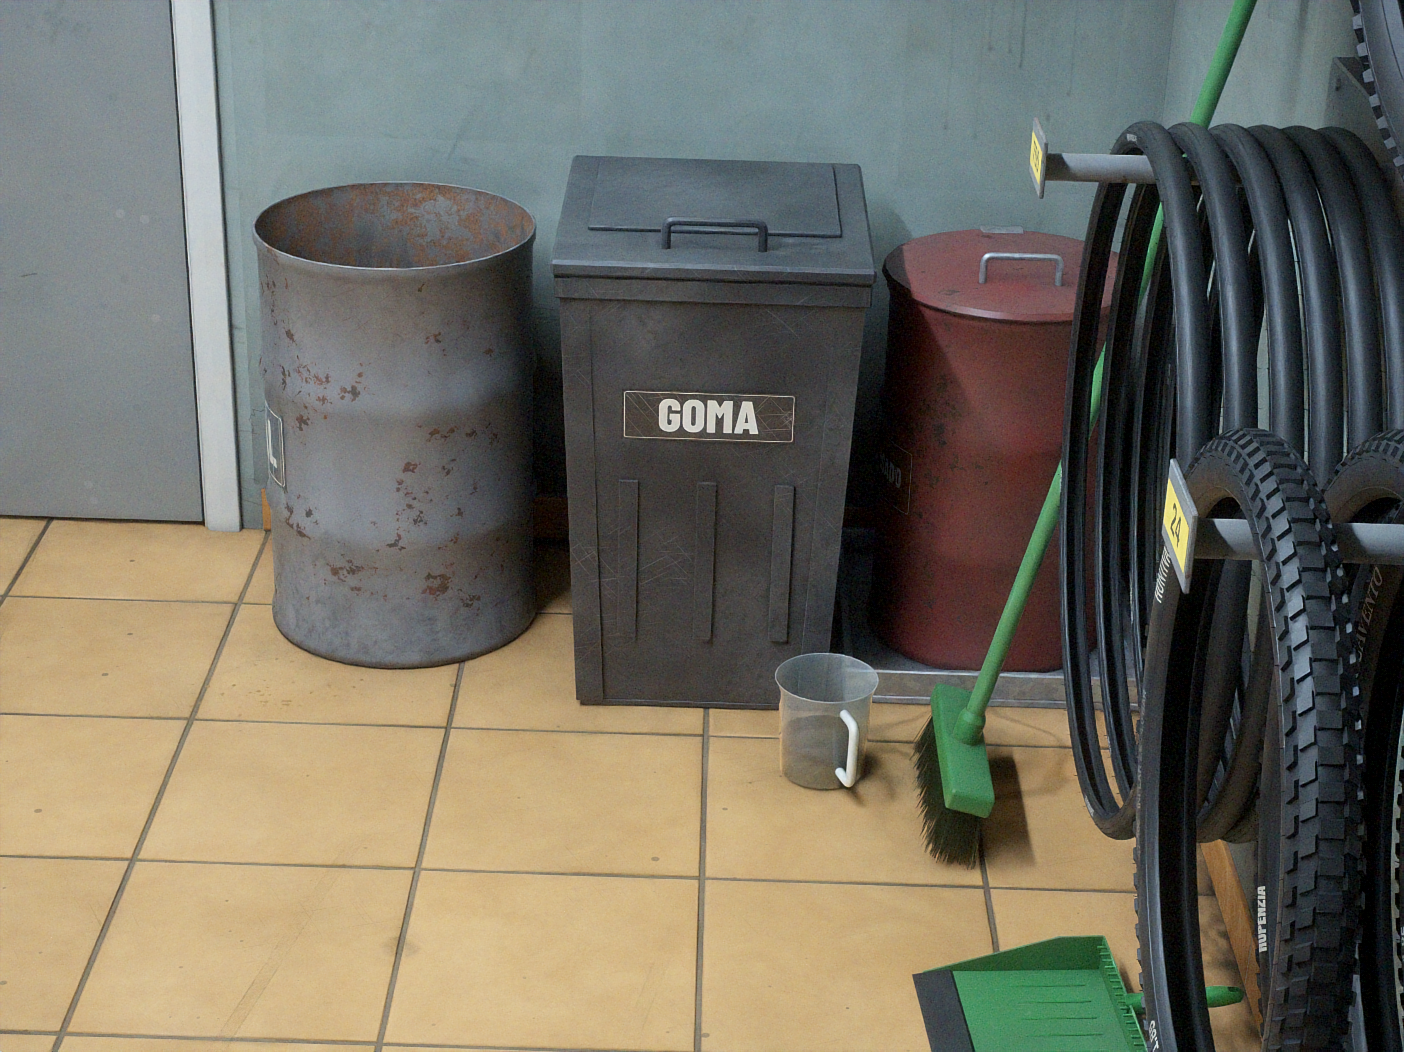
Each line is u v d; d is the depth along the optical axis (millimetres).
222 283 3579
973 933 2829
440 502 3278
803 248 3049
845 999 2706
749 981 2731
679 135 3488
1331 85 2415
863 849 2985
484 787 3091
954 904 2882
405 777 3108
